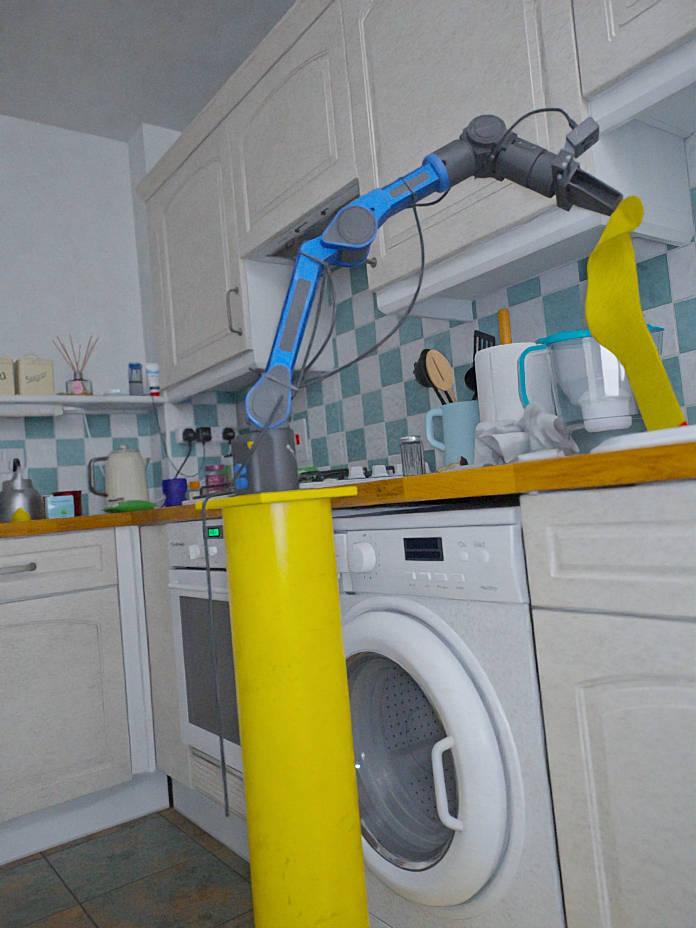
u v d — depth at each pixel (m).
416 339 2.050
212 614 0.962
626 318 1.052
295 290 1.044
